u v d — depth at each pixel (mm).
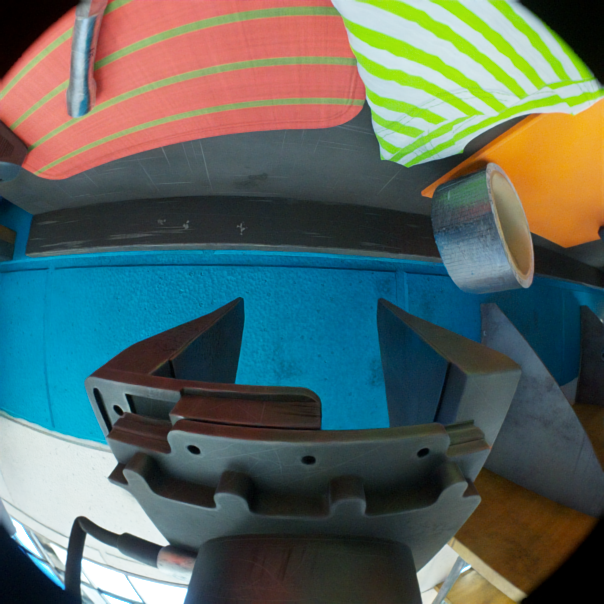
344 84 104
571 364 385
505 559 100
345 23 60
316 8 58
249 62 89
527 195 179
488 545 131
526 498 175
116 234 217
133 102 99
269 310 285
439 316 320
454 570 236
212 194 234
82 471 222
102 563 196
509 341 282
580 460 130
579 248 287
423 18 52
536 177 147
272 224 243
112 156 144
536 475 186
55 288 241
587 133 71
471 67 73
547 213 201
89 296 251
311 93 112
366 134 150
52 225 202
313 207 251
